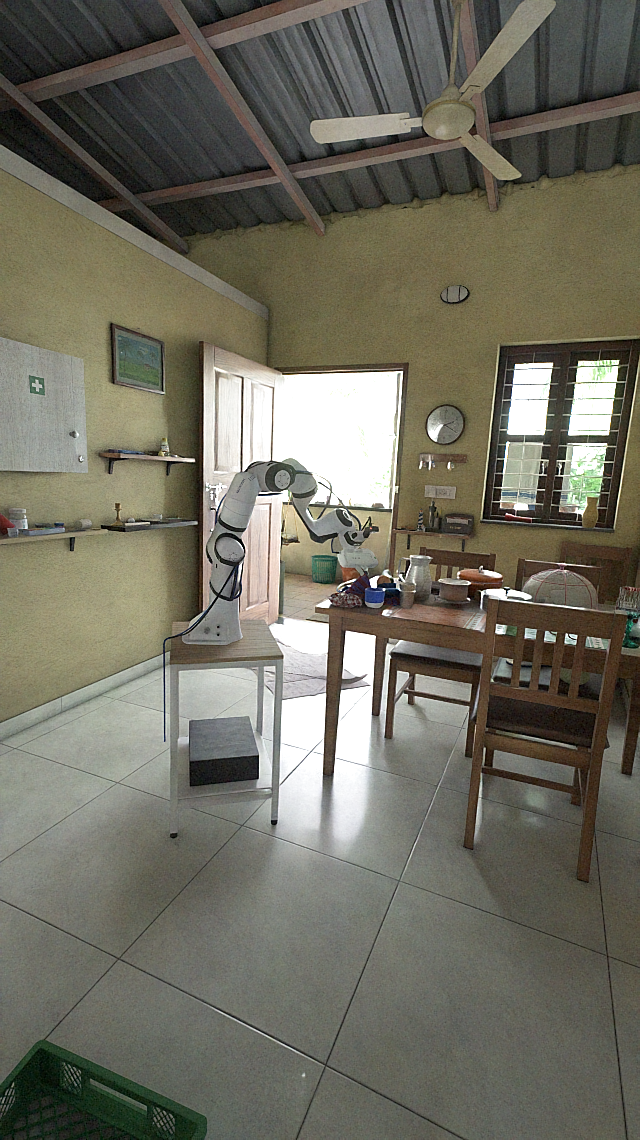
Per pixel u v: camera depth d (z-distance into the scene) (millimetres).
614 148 3078
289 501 6796
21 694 2587
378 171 3426
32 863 1760
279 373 4195
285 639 4183
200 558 3563
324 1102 1141
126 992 1351
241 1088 1159
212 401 3456
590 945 1553
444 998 1373
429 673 2556
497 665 2514
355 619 2172
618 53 2531
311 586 6173
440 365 3758
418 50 2605
